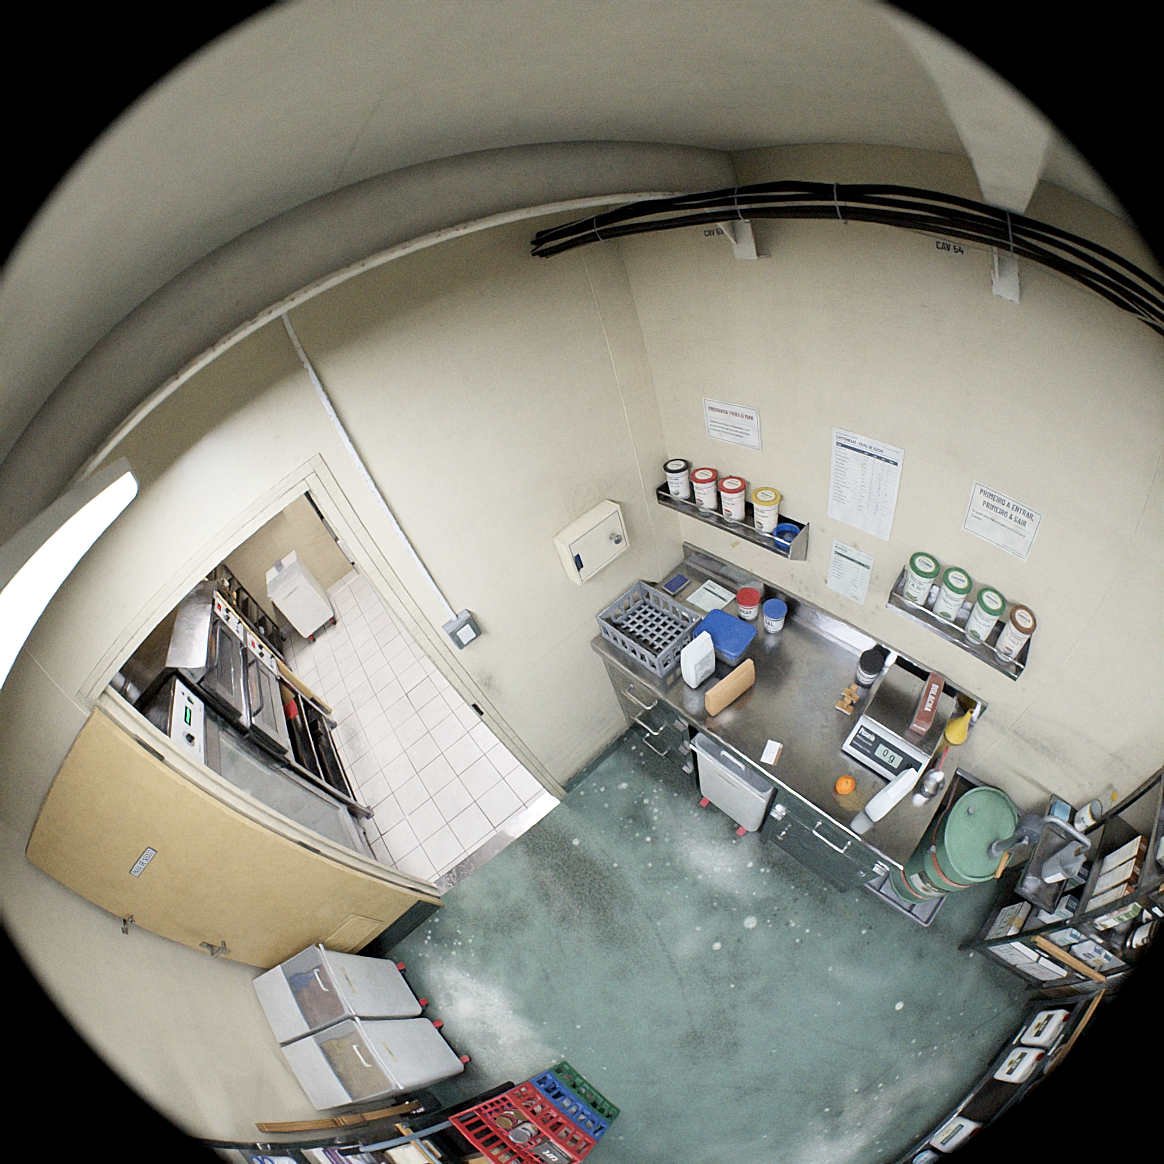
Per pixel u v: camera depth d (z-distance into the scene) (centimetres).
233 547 79.4
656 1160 61.8
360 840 207.5
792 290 80.2
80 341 15.8
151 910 67.1
